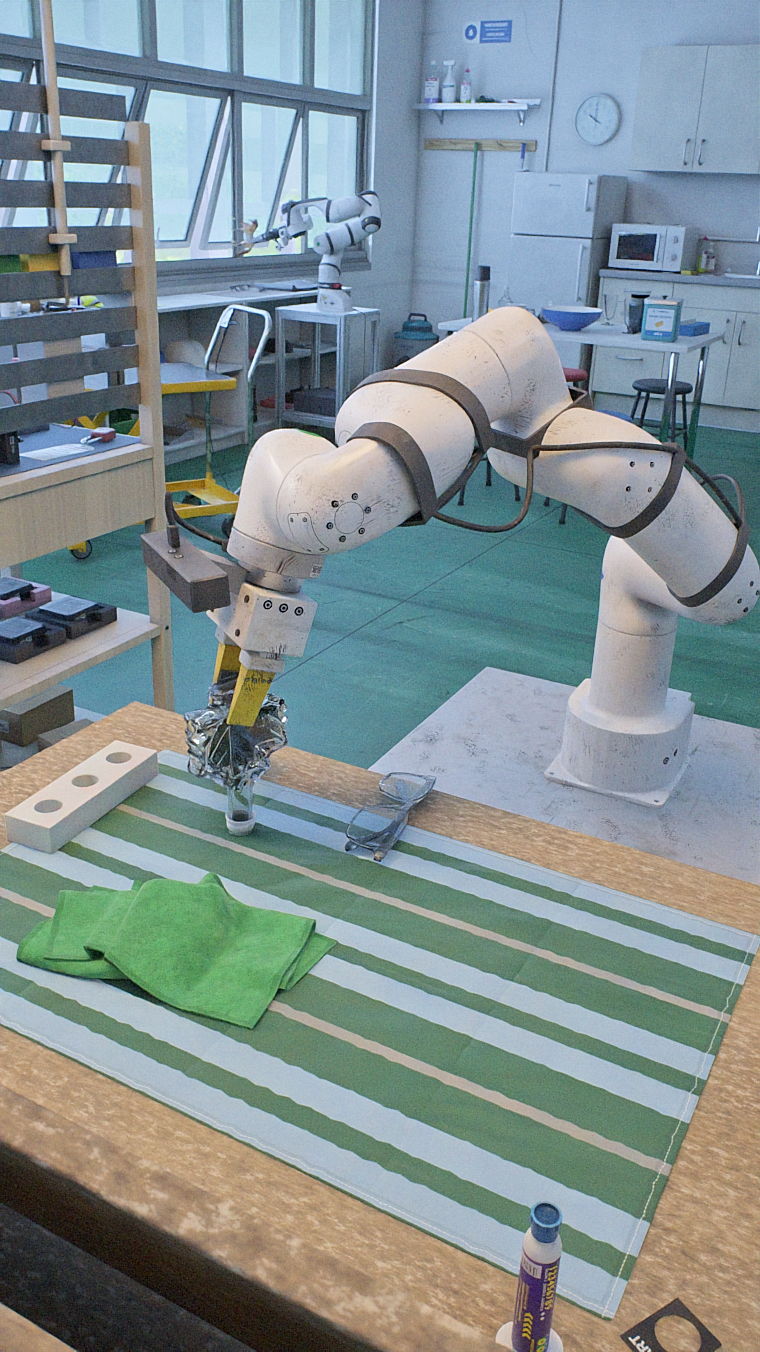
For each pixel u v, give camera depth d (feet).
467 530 15.554
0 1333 0.742
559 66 23.895
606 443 2.884
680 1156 2.181
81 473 7.005
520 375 2.981
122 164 6.844
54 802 3.172
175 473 17.974
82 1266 1.915
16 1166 1.031
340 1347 0.887
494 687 4.624
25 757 8.158
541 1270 1.690
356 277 24.806
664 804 3.772
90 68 17.087
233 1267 0.809
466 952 2.735
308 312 19.573
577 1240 1.995
